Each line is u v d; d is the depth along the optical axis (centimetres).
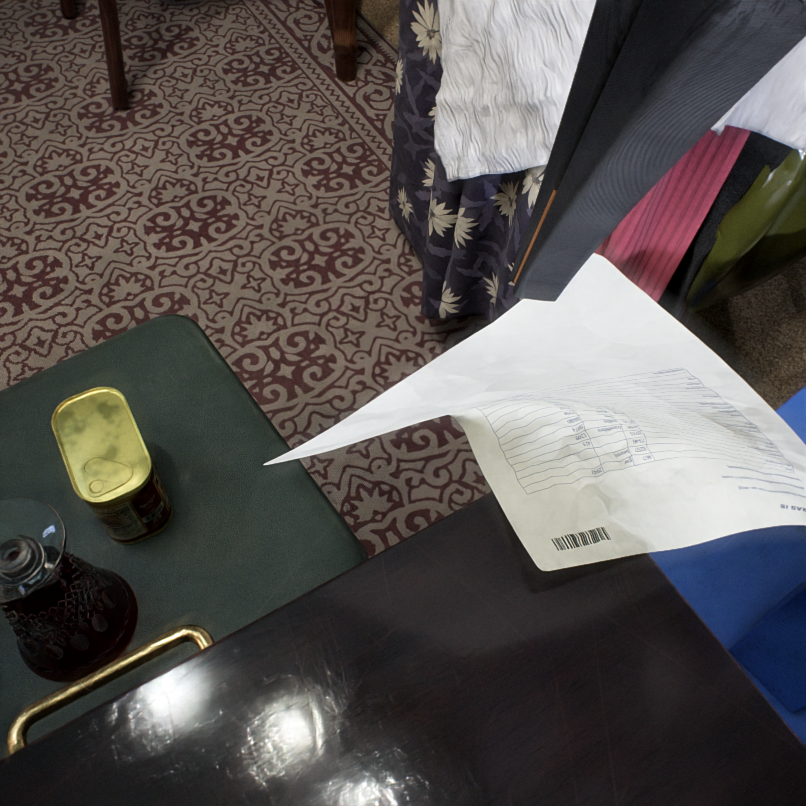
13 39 174.6
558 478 48.2
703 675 42.0
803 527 111.3
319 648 42.2
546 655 42.3
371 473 115.7
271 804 38.0
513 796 38.4
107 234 141.7
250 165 153.1
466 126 89.1
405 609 43.5
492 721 40.4
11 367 124.7
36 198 146.4
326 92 166.8
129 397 72.0
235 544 64.2
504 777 38.9
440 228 104.4
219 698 40.6
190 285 135.4
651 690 41.4
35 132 157.0
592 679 41.7
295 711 40.4
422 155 118.3
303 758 39.2
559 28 72.8
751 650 96.9
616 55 20.9
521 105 79.8
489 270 105.9
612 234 82.3
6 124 158.1
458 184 98.3
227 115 161.6
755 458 44.4
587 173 21.7
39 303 132.2
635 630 43.2
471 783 38.7
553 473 48.4
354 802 38.1
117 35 149.0
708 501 48.8
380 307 133.7
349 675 41.5
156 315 131.4
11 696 57.2
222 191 148.8
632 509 47.7
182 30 178.2
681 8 17.1
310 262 139.1
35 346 127.2
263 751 39.3
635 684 41.6
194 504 66.0
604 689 41.4
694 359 32.5
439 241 106.3
